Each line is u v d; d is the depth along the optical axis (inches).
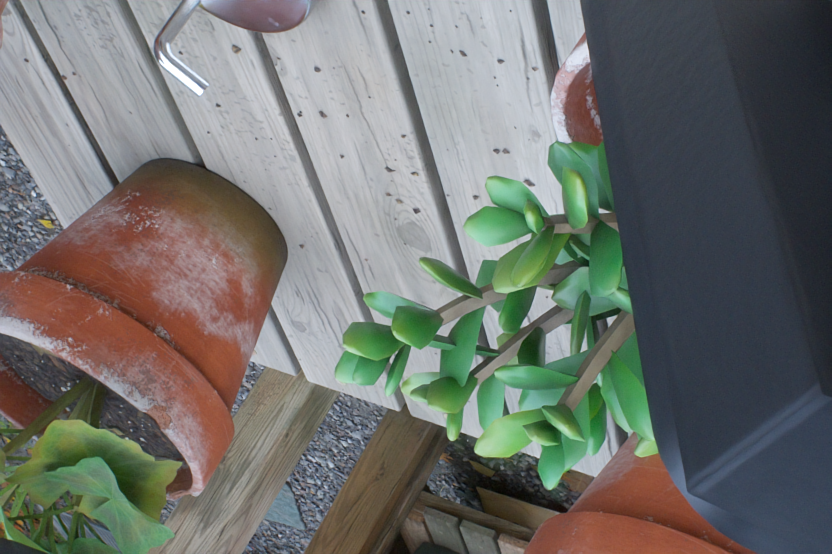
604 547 26.69
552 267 17.73
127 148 34.12
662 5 2.21
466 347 17.74
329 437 129.39
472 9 24.91
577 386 16.11
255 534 159.80
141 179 33.07
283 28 26.82
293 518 149.14
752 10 2.18
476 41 25.52
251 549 163.80
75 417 32.54
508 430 15.83
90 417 31.55
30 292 30.29
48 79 33.27
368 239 32.42
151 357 30.07
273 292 33.92
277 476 91.01
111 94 32.53
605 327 31.66
